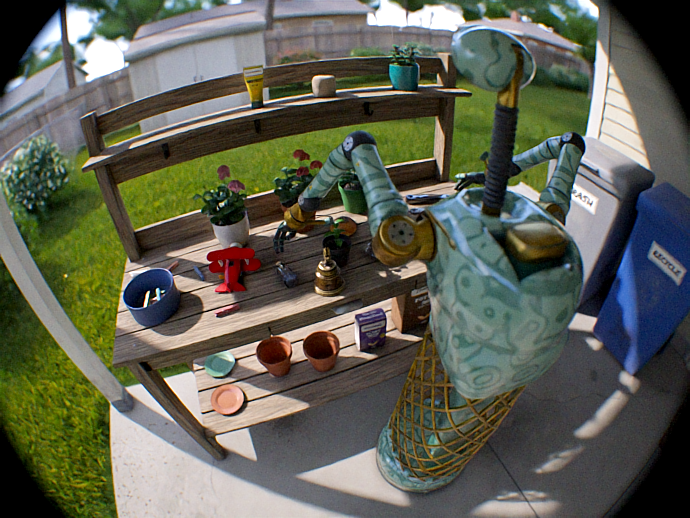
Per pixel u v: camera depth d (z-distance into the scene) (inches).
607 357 59.97
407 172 55.06
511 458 47.50
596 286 70.88
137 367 31.97
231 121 34.67
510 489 42.72
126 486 43.68
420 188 54.54
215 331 32.84
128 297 34.33
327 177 30.33
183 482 46.64
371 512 43.38
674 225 35.92
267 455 52.38
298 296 36.41
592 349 62.74
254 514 43.09
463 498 43.30
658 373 51.86
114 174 36.81
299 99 39.40
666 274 41.03
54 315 39.64
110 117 32.35
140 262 42.84
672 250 38.58
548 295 16.56
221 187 39.93
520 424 52.60
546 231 18.39
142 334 32.44
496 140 19.73
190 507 42.79
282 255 42.13
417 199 49.91
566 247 19.12
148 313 32.25
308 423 57.60
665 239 39.86
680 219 35.28
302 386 53.43
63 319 42.36
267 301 36.01
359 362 56.74
